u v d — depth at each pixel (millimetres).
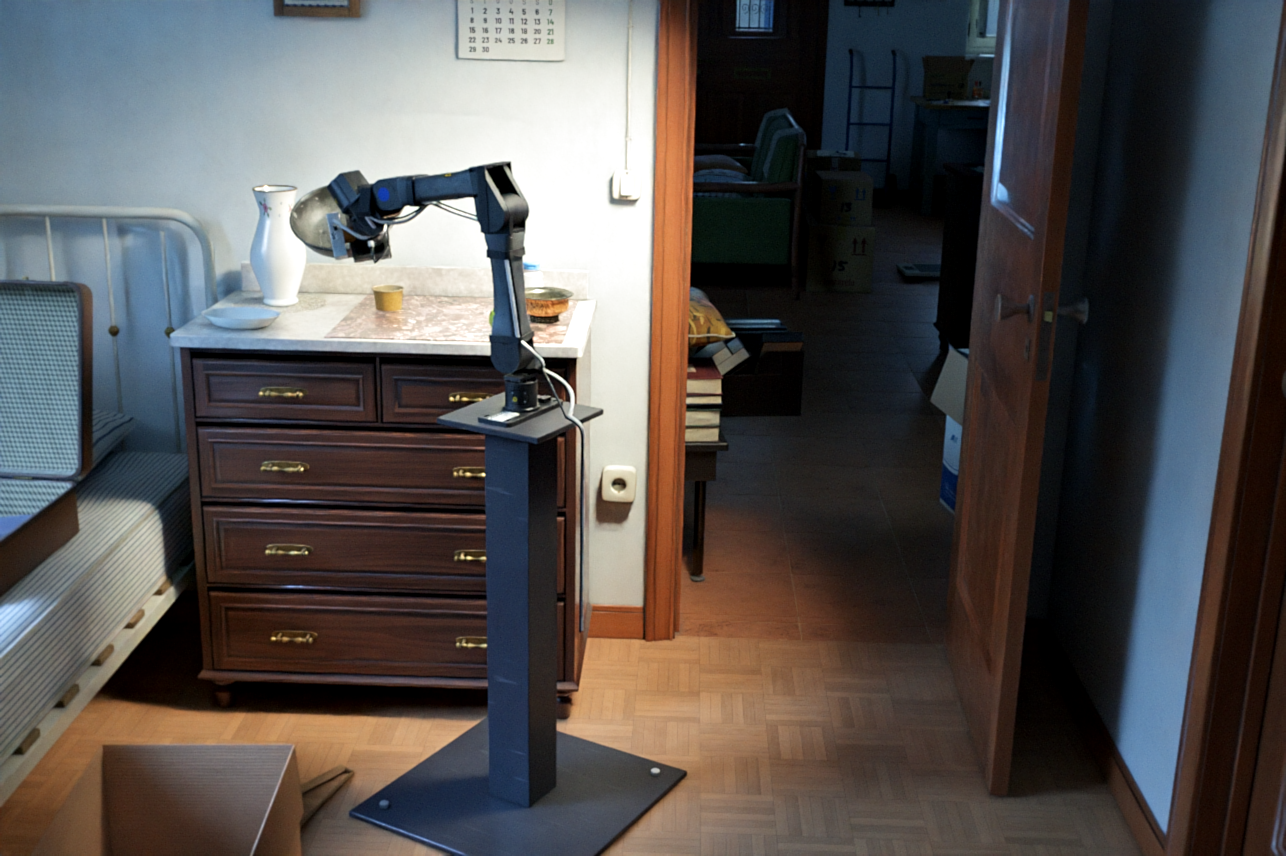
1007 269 3063
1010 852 2860
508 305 2705
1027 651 3722
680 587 3757
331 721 3306
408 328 3149
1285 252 2312
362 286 3480
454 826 2884
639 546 3688
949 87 10873
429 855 2811
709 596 4021
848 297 7893
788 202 7627
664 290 3476
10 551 2727
